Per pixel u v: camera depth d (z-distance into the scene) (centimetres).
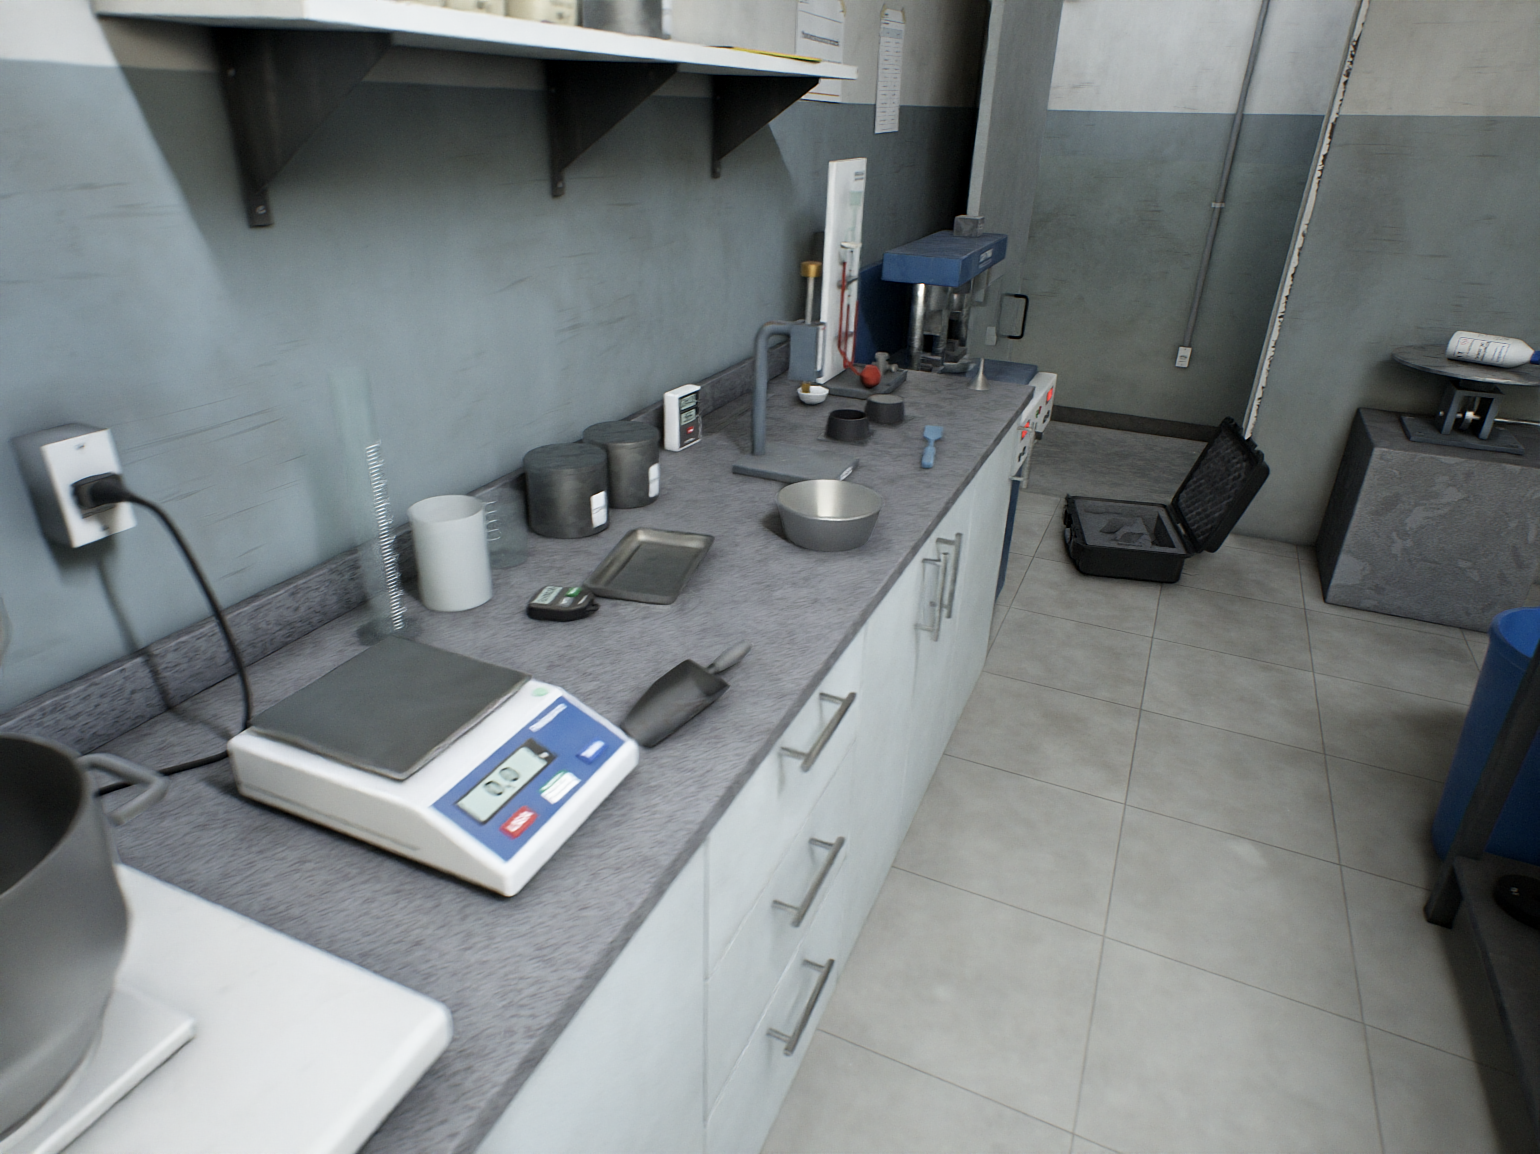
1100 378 503.9
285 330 107.9
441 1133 61.6
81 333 88.7
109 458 88.6
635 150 163.5
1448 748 258.5
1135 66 446.2
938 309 254.7
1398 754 255.2
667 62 130.3
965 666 235.1
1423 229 325.5
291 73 93.0
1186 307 475.2
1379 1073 170.3
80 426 88.6
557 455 144.6
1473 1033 178.7
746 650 110.1
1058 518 395.6
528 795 83.4
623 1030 86.6
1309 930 199.0
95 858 53.7
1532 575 305.5
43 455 84.1
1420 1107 165.0
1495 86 305.3
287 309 107.6
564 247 150.8
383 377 122.2
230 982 65.7
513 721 89.3
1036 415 267.9
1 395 83.9
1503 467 297.5
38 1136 54.4
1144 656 296.5
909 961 187.8
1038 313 504.0
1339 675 290.2
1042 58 326.9
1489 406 309.7
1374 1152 157.6
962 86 342.8
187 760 94.4
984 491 208.7
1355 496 320.0
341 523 120.6
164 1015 61.2
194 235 96.4
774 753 110.6
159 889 73.0
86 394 90.1
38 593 89.8
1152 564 338.9
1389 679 289.1
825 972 140.7
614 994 83.2
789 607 126.5
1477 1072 171.5
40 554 89.3
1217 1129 159.7
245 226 101.1
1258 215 448.9
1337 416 356.1
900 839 199.3
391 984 66.0
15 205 82.2
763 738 100.2
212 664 105.4
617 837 86.1
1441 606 319.0
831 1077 165.2
